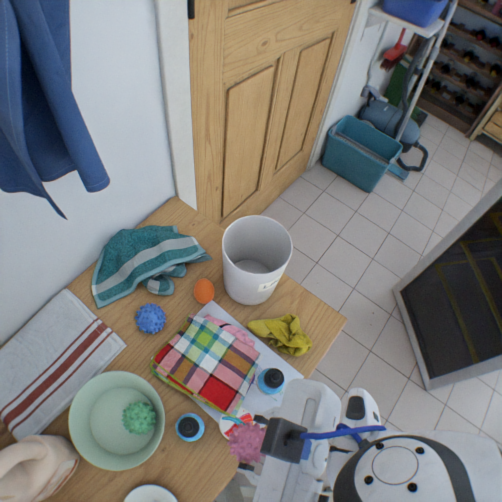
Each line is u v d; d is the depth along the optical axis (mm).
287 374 621
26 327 611
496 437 1073
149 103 580
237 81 784
